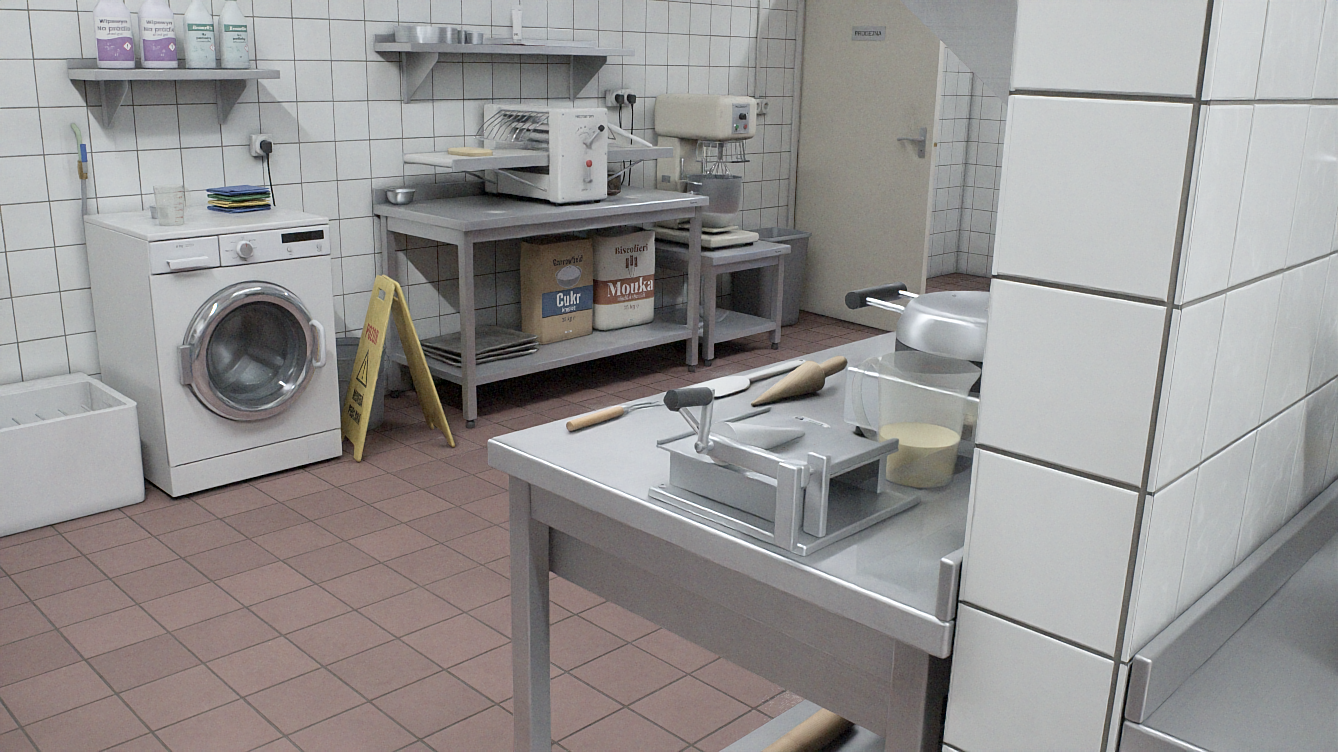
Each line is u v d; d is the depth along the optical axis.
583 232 5.282
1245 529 1.085
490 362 4.466
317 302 3.737
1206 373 0.905
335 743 2.304
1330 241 1.097
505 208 4.389
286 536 3.294
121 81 3.535
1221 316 0.903
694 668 2.630
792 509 1.125
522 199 4.681
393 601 2.918
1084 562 0.926
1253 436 1.039
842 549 1.174
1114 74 0.837
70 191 3.645
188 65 3.696
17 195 3.533
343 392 4.143
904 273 5.852
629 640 2.751
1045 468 0.937
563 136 4.394
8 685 2.471
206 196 3.974
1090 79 0.850
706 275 5.133
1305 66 0.933
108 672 2.540
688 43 5.513
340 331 4.473
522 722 1.584
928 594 1.077
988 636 1.005
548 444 1.474
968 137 7.544
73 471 3.335
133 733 2.313
